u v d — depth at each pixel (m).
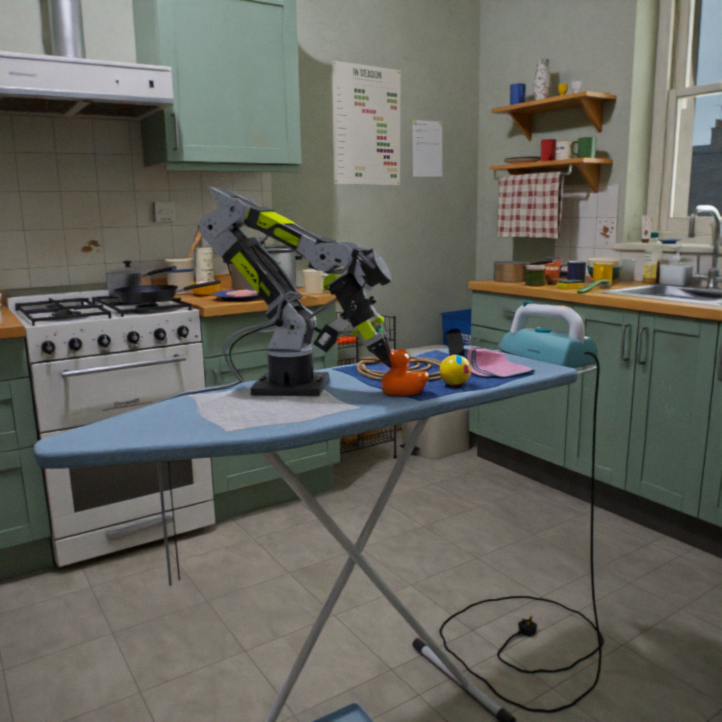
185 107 2.514
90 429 1.118
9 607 2.095
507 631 1.939
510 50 3.469
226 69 2.575
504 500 2.828
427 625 1.977
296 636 1.937
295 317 1.298
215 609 2.077
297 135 2.786
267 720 1.426
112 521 2.348
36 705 1.663
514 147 3.543
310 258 1.261
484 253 3.847
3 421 2.115
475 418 3.223
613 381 2.531
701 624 1.943
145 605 2.102
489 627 1.961
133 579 2.256
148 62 2.542
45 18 2.465
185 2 2.443
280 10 2.654
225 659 1.838
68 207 2.625
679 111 2.962
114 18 2.599
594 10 3.015
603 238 3.144
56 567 2.338
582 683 1.713
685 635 1.895
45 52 2.486
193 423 1.142
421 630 1.547
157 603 2.113
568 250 3.328
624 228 3.056
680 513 2.423
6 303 2.567
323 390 1.339
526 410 2.939
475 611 2.042
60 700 1.681
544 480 2.978
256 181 3.052
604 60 3.011
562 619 1.990
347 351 3.515
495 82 3.590
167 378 2.370
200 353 2.423
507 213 3.379
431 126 3.561
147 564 2.354
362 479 3.084
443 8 3.469
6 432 2.124
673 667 1.761
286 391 1.300
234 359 2.525
